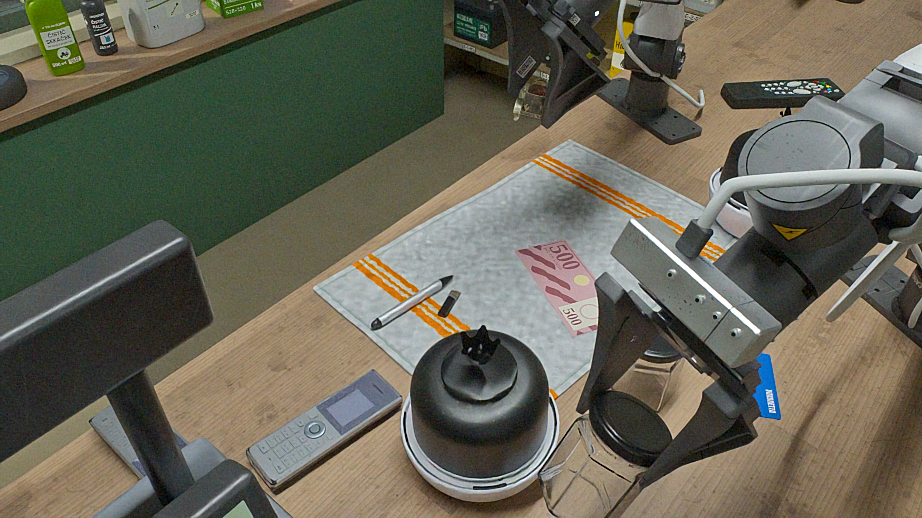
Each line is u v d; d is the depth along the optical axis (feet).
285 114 7.522
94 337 1.017
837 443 2.185
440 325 2.538
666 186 3.231
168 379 2.354
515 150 3.451
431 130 9.412
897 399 2.316
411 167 8.737
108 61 5.994
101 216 6.348
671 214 3.051
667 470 1.498
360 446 2.164
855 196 1.157
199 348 6.453
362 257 2.835
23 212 5.777
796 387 2.352
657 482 2.078
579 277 2.734
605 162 3.356
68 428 5.775
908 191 1.313
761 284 1.327
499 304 2.622
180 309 1.122
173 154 6.658
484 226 2.975
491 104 9.966
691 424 1.344
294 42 7.201
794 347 2.488
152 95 6.229
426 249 2.858
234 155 7.227
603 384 1.590
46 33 5.543
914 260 2.384
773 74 4.106
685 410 2.277
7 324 0.934
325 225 7.845
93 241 6.393
